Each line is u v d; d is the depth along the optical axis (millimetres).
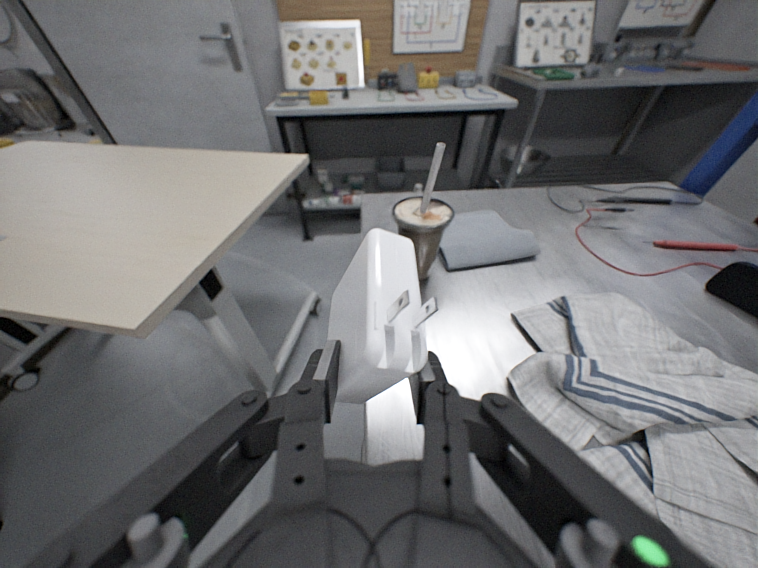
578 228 465
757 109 467
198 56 1402
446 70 1688
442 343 304
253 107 1574
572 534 63
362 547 55
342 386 132
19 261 524
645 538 56
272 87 1757
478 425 92
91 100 1496
